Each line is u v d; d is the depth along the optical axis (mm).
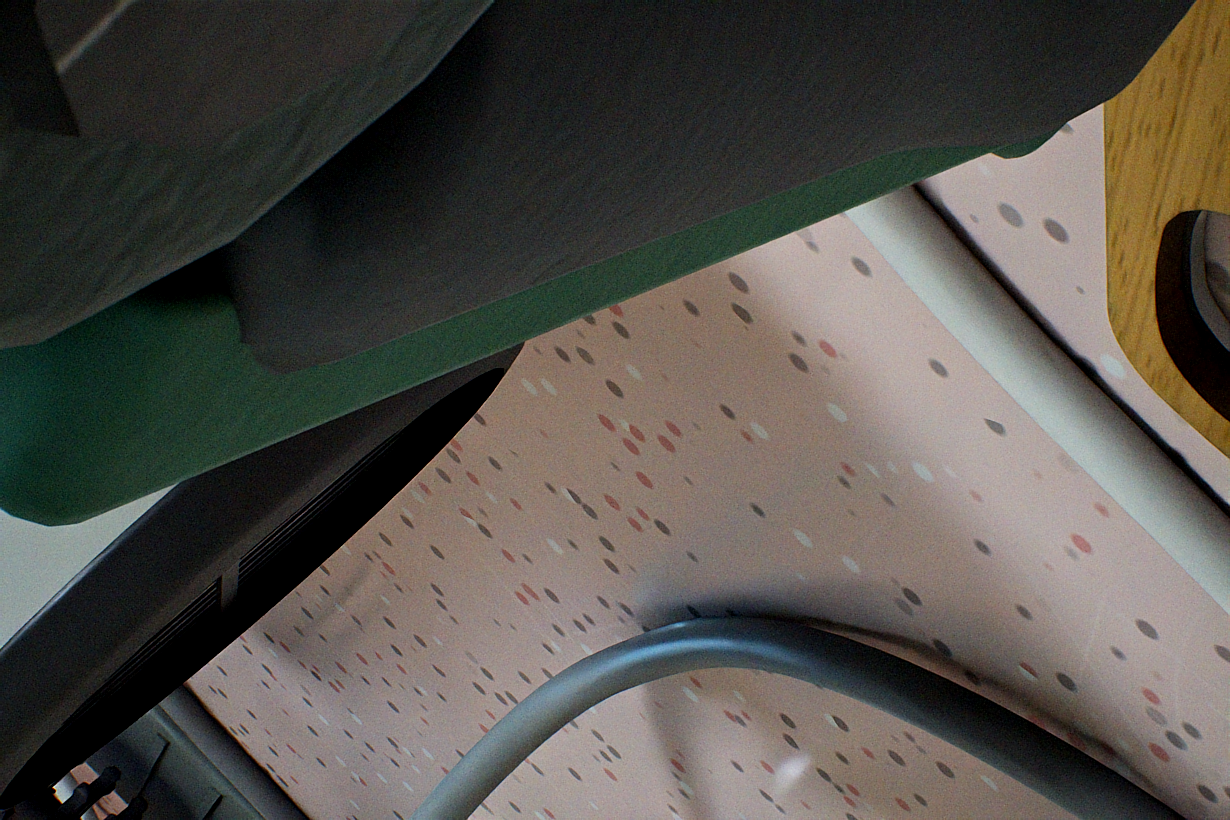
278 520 254
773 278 269
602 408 316
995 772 310
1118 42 57
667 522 325
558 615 370
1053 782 287
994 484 266
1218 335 221
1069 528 262
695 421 302
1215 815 281
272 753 525
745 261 270
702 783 376
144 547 249
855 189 55
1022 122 56
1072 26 54
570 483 337
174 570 249
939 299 239
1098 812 285
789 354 277
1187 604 256
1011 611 281
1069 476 255
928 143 55
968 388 257
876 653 304
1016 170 228
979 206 236
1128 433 239
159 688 311
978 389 256
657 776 387
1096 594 267
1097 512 256
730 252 52
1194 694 267
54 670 251
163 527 249
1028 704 293
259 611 314
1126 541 256
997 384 253
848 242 254
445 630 406
